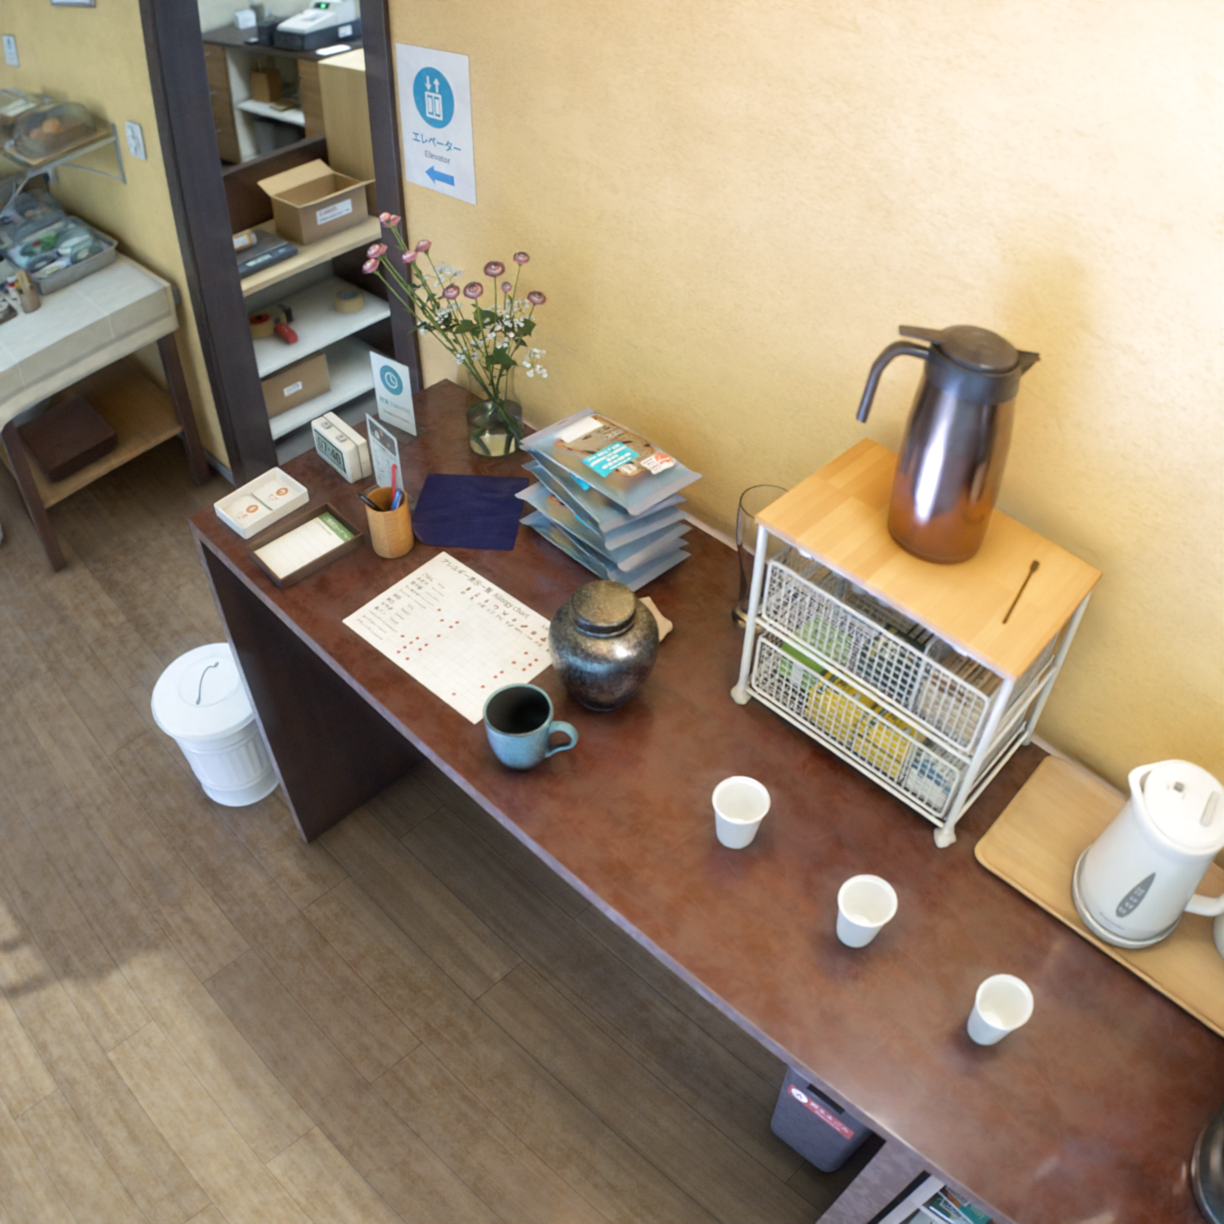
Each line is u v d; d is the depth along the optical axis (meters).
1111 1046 1.095
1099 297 1.029
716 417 1.609
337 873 2.427
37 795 2.552
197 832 2.495
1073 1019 1.126
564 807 1.362
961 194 1.087
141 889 2.371
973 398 1.037
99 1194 1.816
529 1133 1.991
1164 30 0.783
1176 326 0.973
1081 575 1.188
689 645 1.560
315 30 4.538
